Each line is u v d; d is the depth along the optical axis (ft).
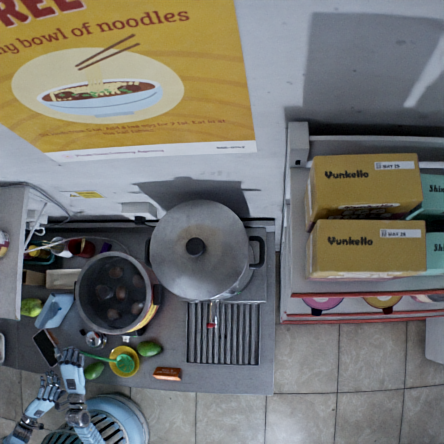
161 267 3.131
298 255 2.079
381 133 2.112
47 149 2.428
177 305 4.693
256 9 1.198
